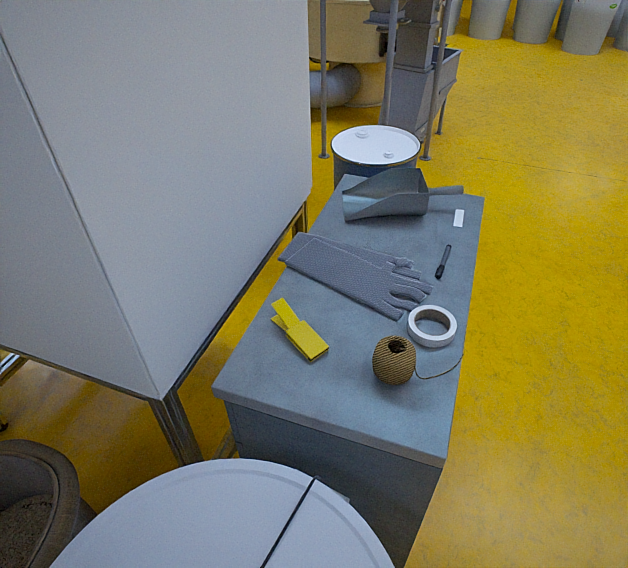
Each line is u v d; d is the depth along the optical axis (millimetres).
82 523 1123
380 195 1376
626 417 1731
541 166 3271
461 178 3147
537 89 4495
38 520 1197
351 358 923
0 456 1098
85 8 558
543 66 5063
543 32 5698
